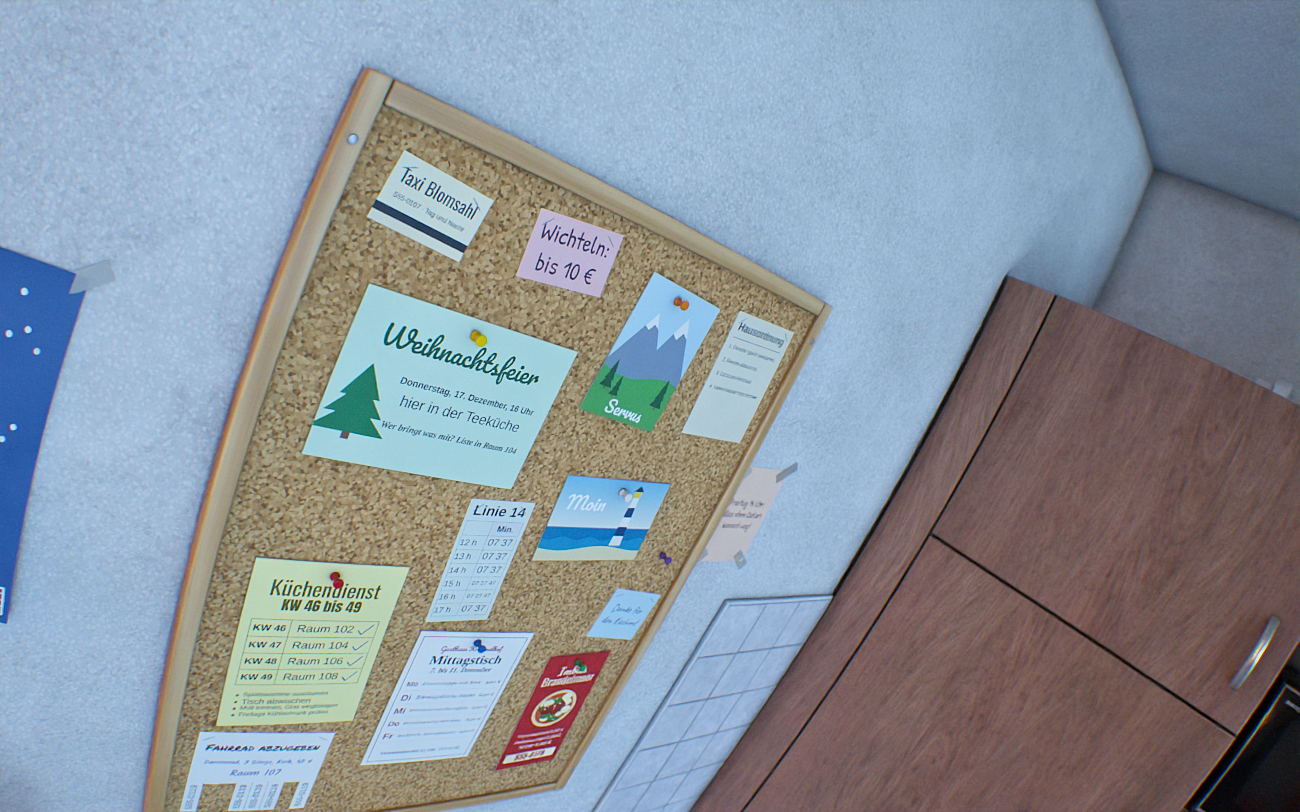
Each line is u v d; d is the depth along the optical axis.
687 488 0.851
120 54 0.359
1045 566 1.010
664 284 0.693
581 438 0.716
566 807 1.058
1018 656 1.003
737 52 0.640
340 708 0.672
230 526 0.527
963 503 1.128
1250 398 0.839
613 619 0.879
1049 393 1.064
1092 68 1.085
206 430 0.497
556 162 0.564
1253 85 0.922
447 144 0.511
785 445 0.957
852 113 0.766
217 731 0.592
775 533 1.042
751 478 0.941
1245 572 0.795
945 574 1.121
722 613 1.037
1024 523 1.049
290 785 0.676
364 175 0.484
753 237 0.756
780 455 0.960
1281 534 0.769
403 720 0.734
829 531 1.145
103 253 0.403
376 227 0.506
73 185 0.374
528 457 0.686
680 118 0.636
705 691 1.126
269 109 0.434
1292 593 0.738
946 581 1.117
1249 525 0.806
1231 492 0.835
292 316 0.489
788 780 1.216
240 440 0.500
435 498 0.640
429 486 0.631
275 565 0.565
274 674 0.607
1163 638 0.857
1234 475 0.837
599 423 0.722
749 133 0.691
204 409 0.490
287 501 0.551
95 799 0.541
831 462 1.051
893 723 1.114
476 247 0.562
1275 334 1.226
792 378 0.873
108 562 0.482
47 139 0.352
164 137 0.399
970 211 1.004
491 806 0.933
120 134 0.381
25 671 0.459
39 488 0.427
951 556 1.121
